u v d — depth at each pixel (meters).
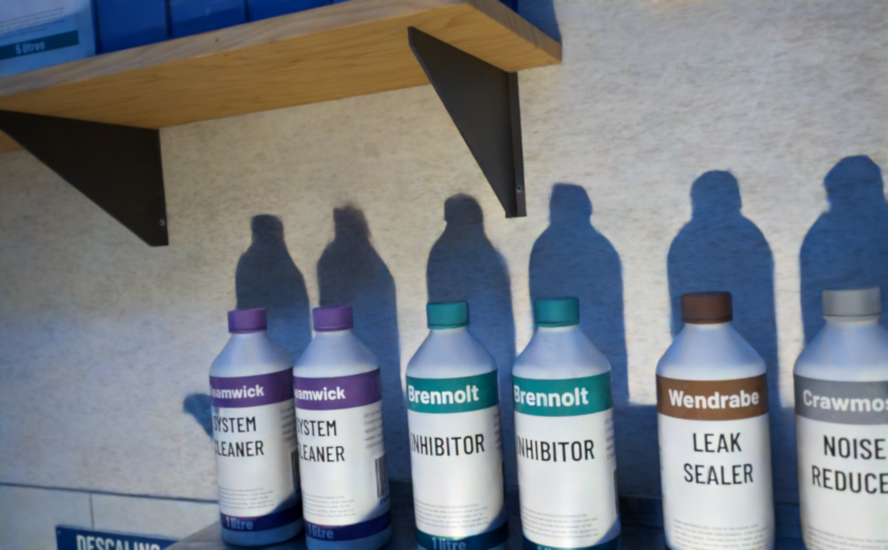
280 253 0.982
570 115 0.823
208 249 1.027
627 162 0.803
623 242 0.810
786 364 0.755
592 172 0.818
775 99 0.744
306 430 0.779
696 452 0.628
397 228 0.914
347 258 0.943
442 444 0.718
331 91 0.882
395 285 0.919
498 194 0.803
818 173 0.733
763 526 0.629
